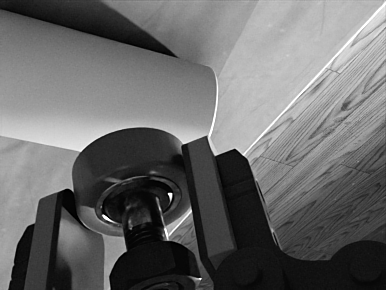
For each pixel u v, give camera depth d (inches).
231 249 3.82
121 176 4.76
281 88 10.97
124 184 4.85
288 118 62.02
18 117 8.36
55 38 8.50
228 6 9.40
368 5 9.53
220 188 4.36
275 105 11.34
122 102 8.60
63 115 8.44
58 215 4.82
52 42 8.43
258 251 3.67
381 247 3.35
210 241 3.94
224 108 11.34
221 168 4.72
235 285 3.53
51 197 5.06
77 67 8.41
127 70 8.72
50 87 8.26
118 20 9.51
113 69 8.62
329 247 85.41
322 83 58.03
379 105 61.08
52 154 12.22
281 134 64.11
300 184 72.09
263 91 11.01
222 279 3.61
